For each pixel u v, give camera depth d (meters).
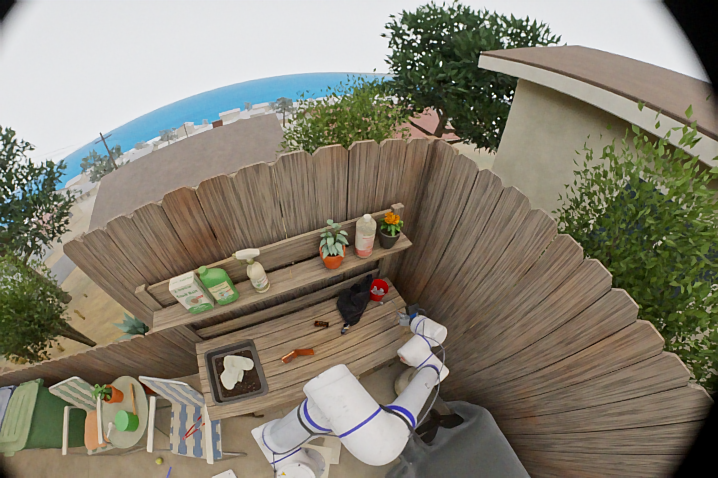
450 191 0.966
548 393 0.535
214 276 0.719
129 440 0.639
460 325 1.145
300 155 0.728
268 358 1.078
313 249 1.009
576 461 0.303
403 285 1.699
